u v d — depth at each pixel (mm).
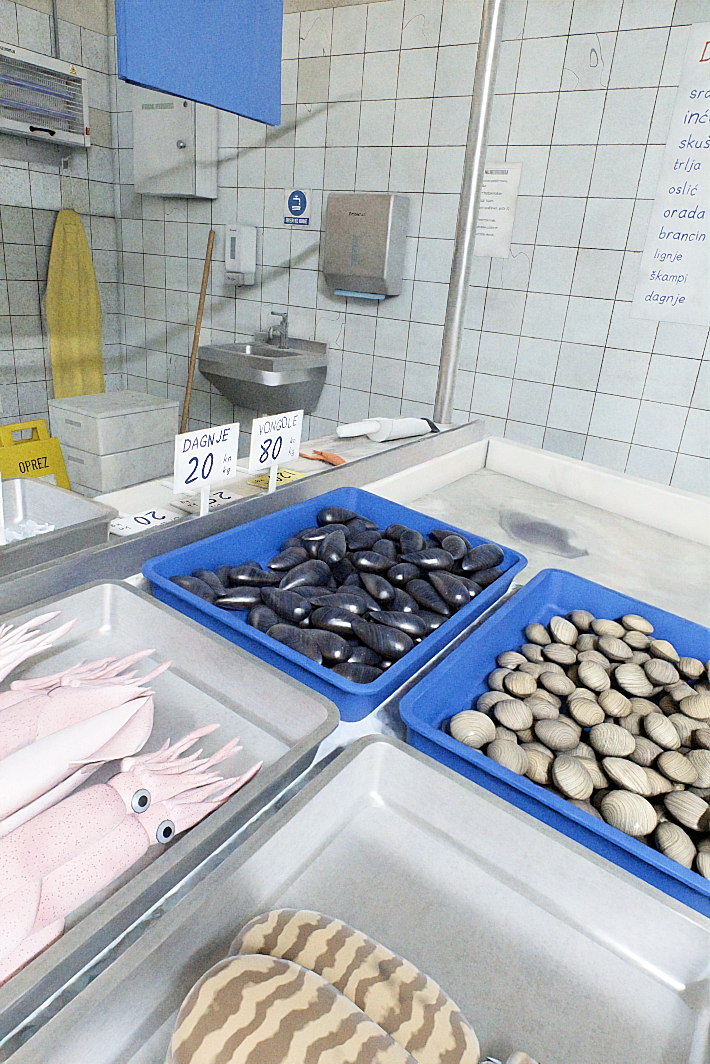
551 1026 391
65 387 3377
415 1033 337
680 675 727
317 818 465
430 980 372
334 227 2618
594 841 484
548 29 2173
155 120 2923
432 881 464
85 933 348
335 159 2685
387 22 2439
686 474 2294
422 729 532
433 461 1249
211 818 424
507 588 850
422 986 363
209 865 454
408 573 770
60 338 3286
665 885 463
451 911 446
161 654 627
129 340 3582
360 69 2537
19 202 3003
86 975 380
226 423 3363
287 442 881
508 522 1198
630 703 638
